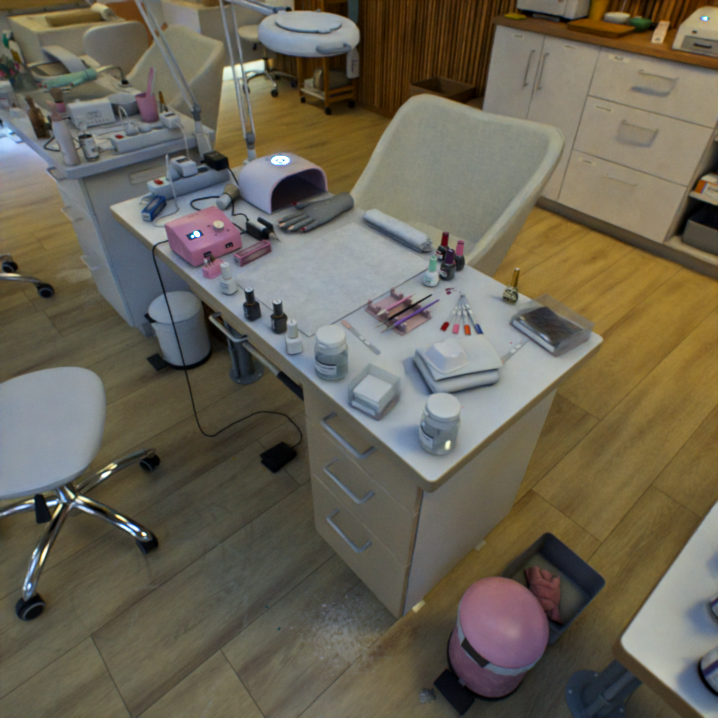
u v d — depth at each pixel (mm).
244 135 1604
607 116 2546
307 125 4072
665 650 633
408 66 3853
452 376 928
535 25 2592
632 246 2796
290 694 1258
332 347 912
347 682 1278
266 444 1805
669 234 2598
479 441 863
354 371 981
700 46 2157
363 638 1352
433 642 1347
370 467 1010
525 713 1235
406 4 3640
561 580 1465
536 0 2663
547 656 1325
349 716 1227
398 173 1893
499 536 1564
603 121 2570
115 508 1619
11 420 1293
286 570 1481
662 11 2572
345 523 1259
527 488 1687
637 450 1804
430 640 1350
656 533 1577
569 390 2010
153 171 1840
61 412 1311
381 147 1814
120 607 1402
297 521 1593
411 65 3821
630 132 2501
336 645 1339
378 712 1233
